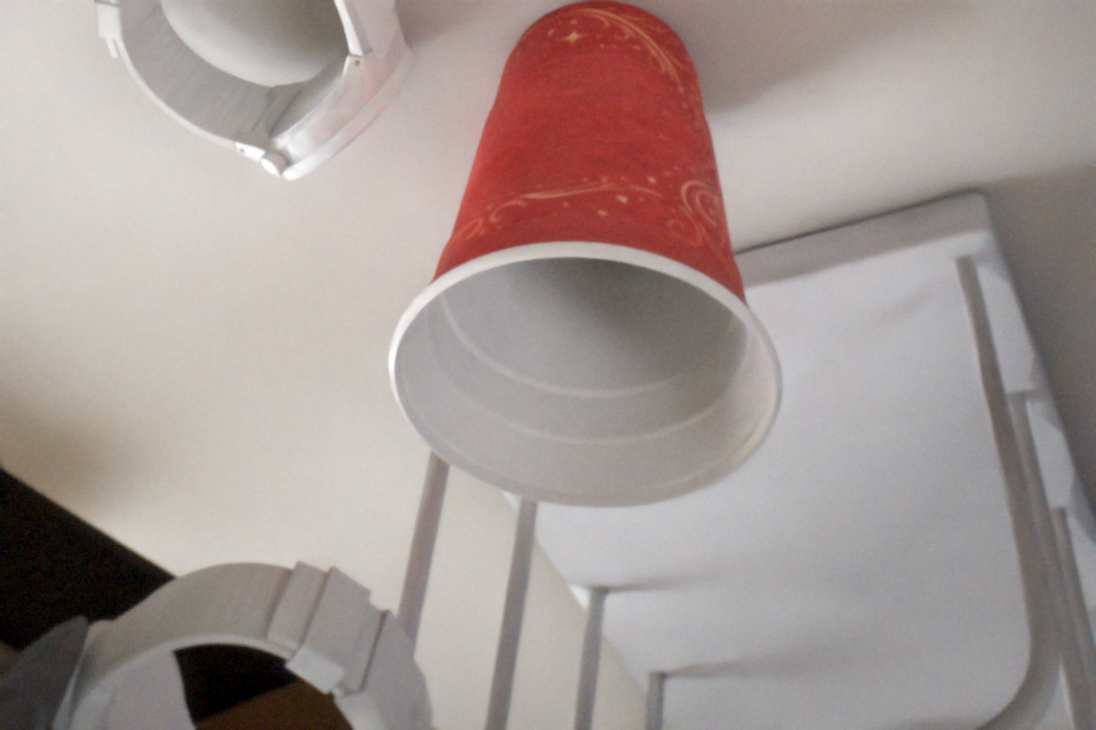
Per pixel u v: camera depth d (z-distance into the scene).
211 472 0.498
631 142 0.288
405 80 0.337
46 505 1.875
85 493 0.525
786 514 0.417
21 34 0.394
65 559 1.950
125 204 0.425
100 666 0.278
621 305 0.327
